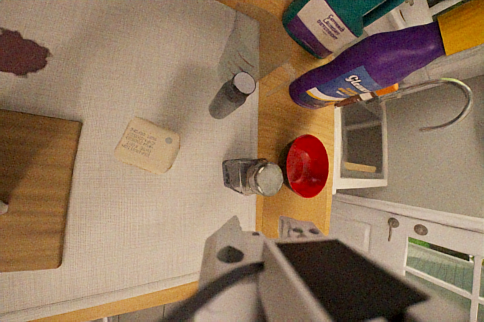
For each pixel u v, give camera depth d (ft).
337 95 0.863
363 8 0.747
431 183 2.342
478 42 0.378
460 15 0.372
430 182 2.356
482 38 0.363
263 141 0.914
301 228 0.284
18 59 0.403
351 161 3.447
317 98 0.915
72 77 0.485
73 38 0.484
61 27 0.464
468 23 0.362
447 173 2.168
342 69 0.680
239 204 0.816
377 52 0.540
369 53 0.560
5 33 0.382
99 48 0.529
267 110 0.940
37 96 0.432
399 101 2.929
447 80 1.584
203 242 0.709
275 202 0.936
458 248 1.913
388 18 1.333
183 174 0.686
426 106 2.507
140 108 0.607
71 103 0.484
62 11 0.463
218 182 0.766
